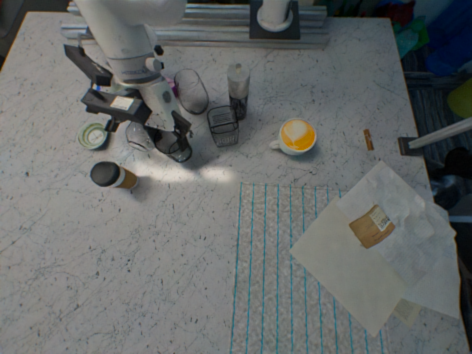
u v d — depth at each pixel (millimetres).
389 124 505
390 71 551
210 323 388
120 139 501
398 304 392
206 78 550
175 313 393
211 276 411
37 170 480
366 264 409
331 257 414
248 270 410
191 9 570
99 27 210
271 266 411
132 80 279
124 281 410
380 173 468
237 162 480
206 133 503
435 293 397
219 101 529
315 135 429
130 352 376
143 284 408
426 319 386
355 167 474
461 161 616
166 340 381
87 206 454
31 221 446
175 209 450
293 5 562
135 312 394
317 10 569
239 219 439
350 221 434
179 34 544
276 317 386
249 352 371
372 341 374
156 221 443
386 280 401
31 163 485
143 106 247
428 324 384
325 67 557
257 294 397
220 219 443
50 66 568
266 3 490
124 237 434
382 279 401
